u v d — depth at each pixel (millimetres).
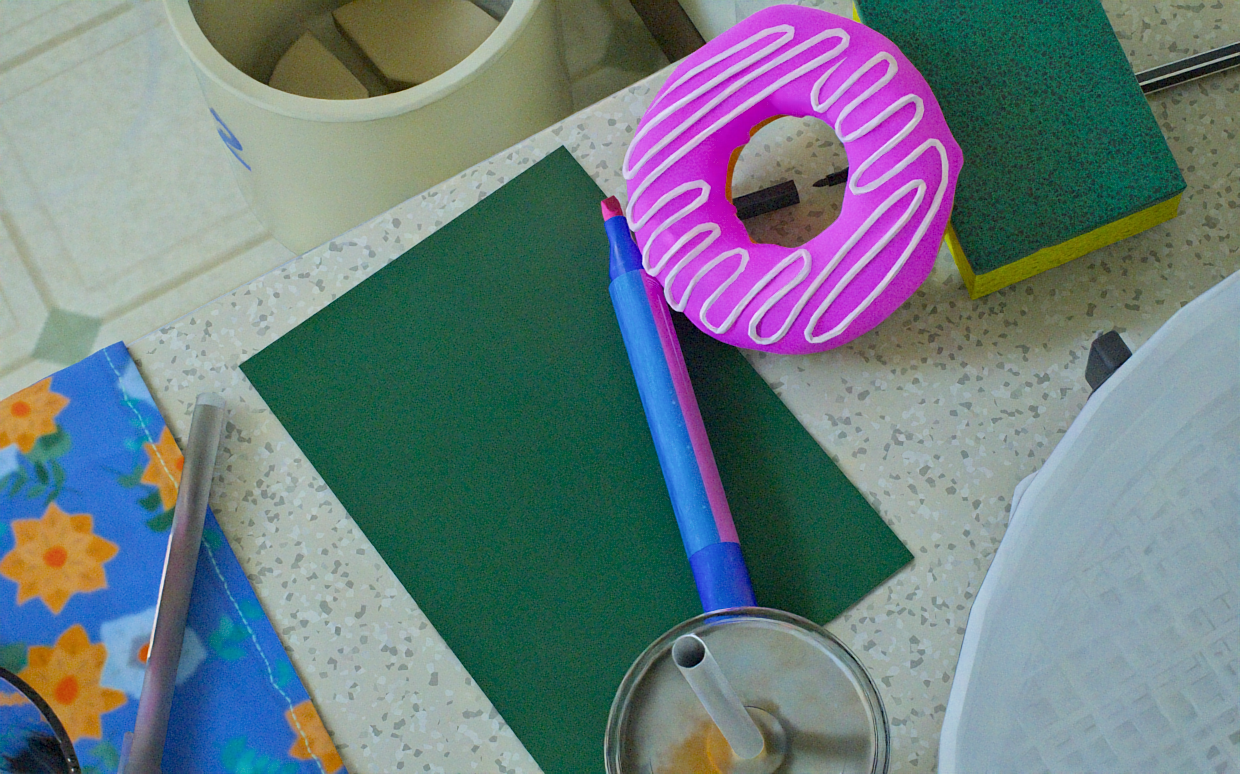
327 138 1685
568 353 825
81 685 788
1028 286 826
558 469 809
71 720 784
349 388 825
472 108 1698
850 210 780
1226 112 848
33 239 1902
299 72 1903
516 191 850
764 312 789
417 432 817
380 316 835
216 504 812
